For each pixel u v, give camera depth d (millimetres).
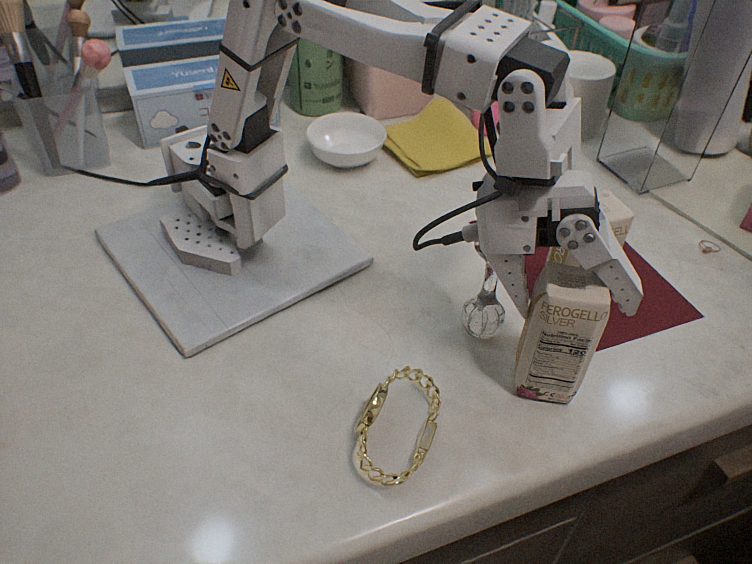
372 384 451
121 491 385
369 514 380
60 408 428
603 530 646
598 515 606
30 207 588
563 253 459
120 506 378
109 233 548
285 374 455
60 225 570
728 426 474
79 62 614
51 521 370
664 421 437
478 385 454
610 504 597
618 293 384
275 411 432
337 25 332
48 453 403
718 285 541
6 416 422
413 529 380
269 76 428
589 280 388
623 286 380
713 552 948
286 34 401
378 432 422
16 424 417
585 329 386
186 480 392
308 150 677
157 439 413
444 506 387
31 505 377
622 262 373
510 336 490
